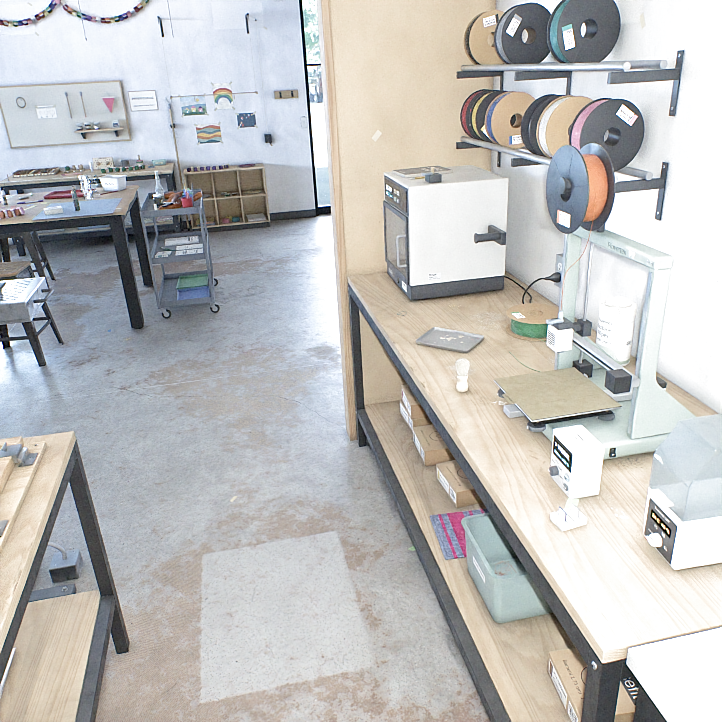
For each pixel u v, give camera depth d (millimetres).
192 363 4467
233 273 6378
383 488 3058
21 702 1801
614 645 1095
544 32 2292
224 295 5773
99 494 3124
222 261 6794
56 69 7306
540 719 1724
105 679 2169
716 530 1211
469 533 2100
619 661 1105
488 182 2547
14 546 1479
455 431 1742
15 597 1347
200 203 5106
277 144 8109
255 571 2596
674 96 1770
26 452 1779
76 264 6956
